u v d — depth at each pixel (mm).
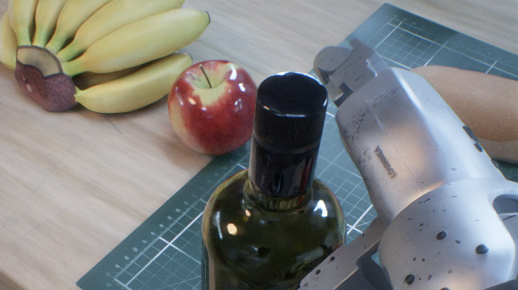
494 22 659
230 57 628
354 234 498
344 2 680
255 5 677
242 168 538
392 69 260
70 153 552
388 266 212
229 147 522
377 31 646
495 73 609
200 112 498
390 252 213
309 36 647
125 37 538
